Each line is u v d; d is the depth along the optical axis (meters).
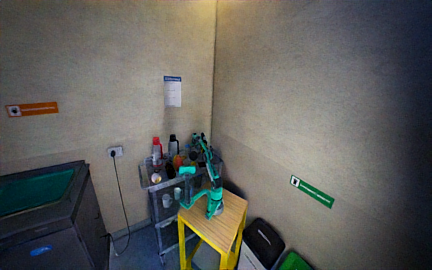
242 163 1.422
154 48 1.243
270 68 1.028
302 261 0.837
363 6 0.518
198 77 1.595
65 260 0.658
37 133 0.863
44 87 0.837
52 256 0.613
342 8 0.592
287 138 0.970
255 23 1.090
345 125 0.658
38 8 0.715
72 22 0.849
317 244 0.820
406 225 0.463
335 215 0.723
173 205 1.339
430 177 0.411
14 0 0.649
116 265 1.201
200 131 1.804
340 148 0.688
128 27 1.077
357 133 0.612
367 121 0.570
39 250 0.570
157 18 1.190
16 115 0.765
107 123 1.158
